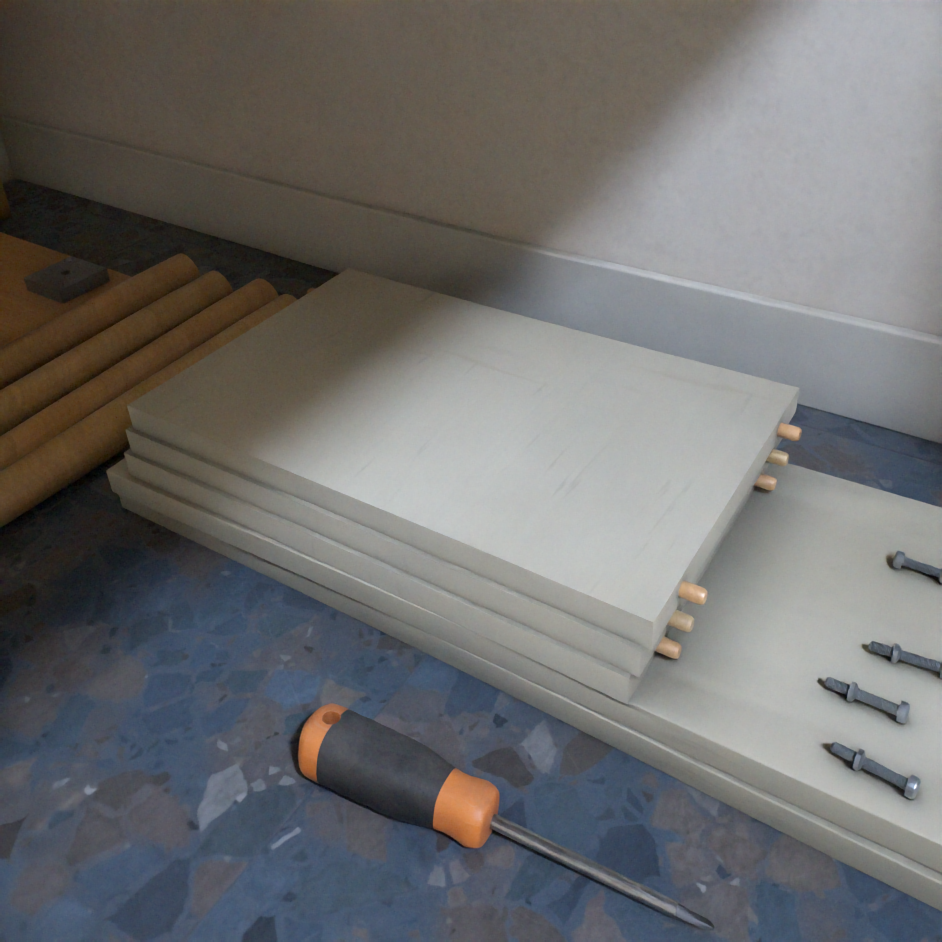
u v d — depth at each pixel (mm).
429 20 749
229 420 570
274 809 452
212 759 476
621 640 438
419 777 429
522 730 482
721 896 410
